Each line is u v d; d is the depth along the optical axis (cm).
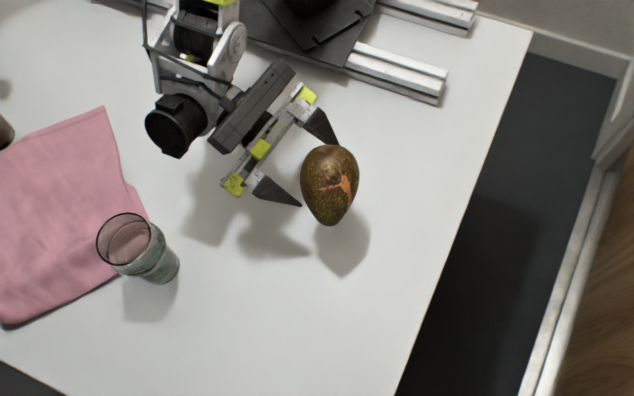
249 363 72.0
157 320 75.1
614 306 110.2
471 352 147.6
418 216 77.6
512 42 87.0
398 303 73.3
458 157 80.5
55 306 76.0
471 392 143.9
